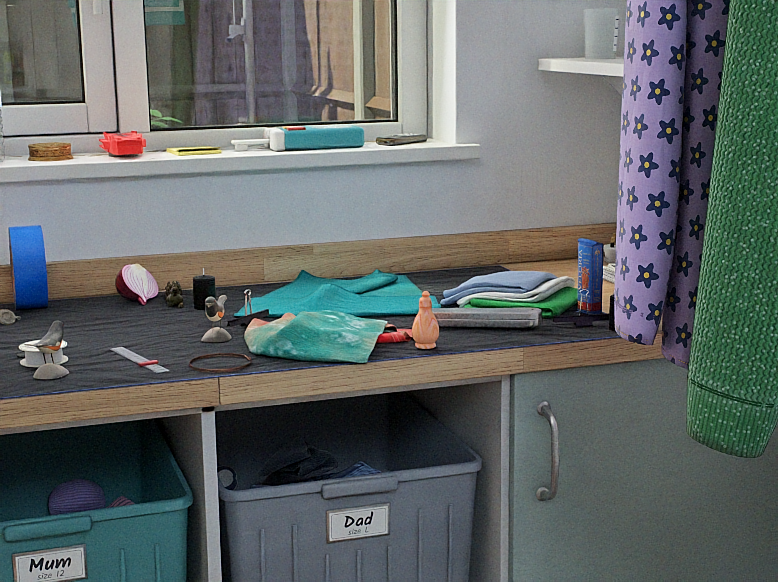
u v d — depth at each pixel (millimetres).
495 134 2288
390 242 2245
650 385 1832
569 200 2361
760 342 1006
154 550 1698
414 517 1808
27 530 1616
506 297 1930
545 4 2267
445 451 1956
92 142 2206
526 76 2284
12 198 2048
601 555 1864
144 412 1590
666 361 1832
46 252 2082
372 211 2244
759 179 986
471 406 1897
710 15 1182
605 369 1803
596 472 1833
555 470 1758
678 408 1855
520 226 2340
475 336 1793
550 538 1831
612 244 2314
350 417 2223
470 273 2233
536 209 2343
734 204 1002
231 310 1974
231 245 2176
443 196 2280
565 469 1815
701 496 1899
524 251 2331
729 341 1019
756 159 986
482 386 1848
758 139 983
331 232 2228
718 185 1012
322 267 2215
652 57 1187
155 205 2122
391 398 2212
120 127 2217
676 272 1222
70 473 2086
